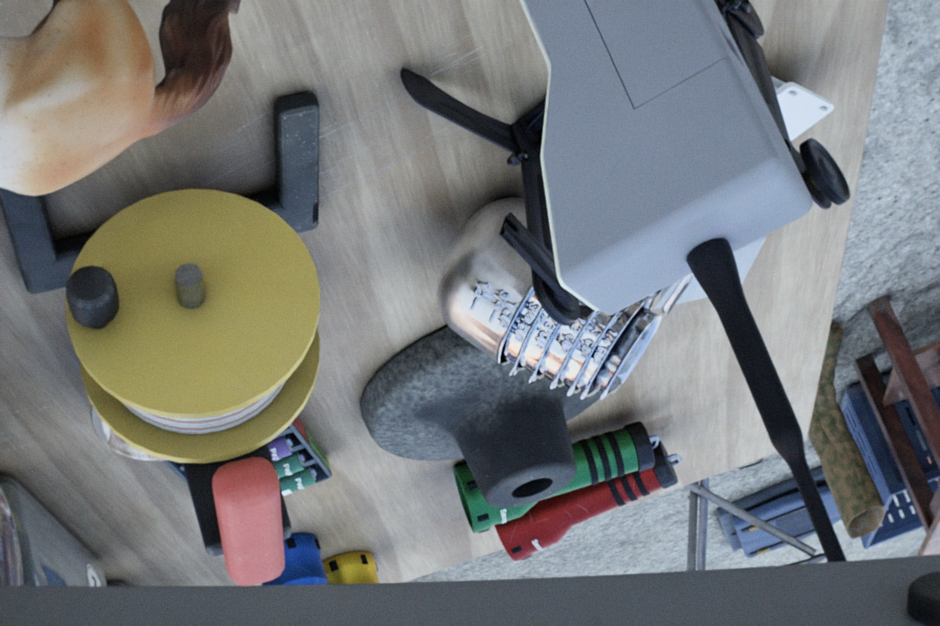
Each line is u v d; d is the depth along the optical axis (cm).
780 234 99.7
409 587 10.7
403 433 101.3
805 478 48.8
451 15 70.1
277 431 71.6
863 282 305.9
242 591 10.7
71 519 104.1
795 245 101.9
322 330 91.9
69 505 102.0
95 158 50.0
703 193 50.4
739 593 10.4
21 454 93.7
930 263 308.6
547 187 53.4
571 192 52.7
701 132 51.1
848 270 298.5
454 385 97.2
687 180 50.8
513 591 10.6
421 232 85.8
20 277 77.2
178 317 68.5
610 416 117.4
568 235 52.4
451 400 98.3
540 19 55.3
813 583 10.5
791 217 52.8
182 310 68.7
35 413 89.8
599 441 116.3
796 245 101.9
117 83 48.9
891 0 220.4
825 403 324.1
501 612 10.3
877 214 281.0
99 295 65.3
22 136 47.7
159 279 69.4
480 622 10.1
